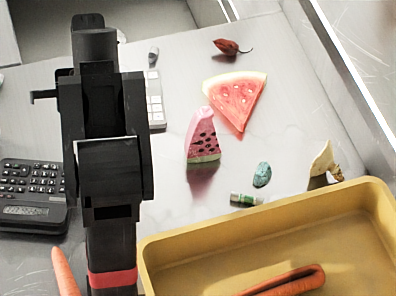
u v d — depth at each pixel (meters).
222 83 1.371
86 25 1.125
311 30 1.407
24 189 1.226
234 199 1.241
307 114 1.367
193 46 1.450
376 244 1.211
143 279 1.087
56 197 1.221
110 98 0.791
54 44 1.719
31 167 1.252
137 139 0.809
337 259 1.191
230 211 1.237
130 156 0.756
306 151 1.318
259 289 1.127
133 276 0.881
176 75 1.404
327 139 1.336
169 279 1.154
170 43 1.451
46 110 1.338
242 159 1.300
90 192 0.751
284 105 1.377
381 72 0.712
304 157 1.310
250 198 1.238
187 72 1.410
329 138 1.338
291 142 1.328
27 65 1.397
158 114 1.331
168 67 1.415
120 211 0.791
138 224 1.212
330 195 1.200
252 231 1.188
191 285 1.150
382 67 0.716
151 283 1.148
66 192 0.749
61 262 1.139
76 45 1.051
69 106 0.765
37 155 1.280
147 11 1.799
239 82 1.375
